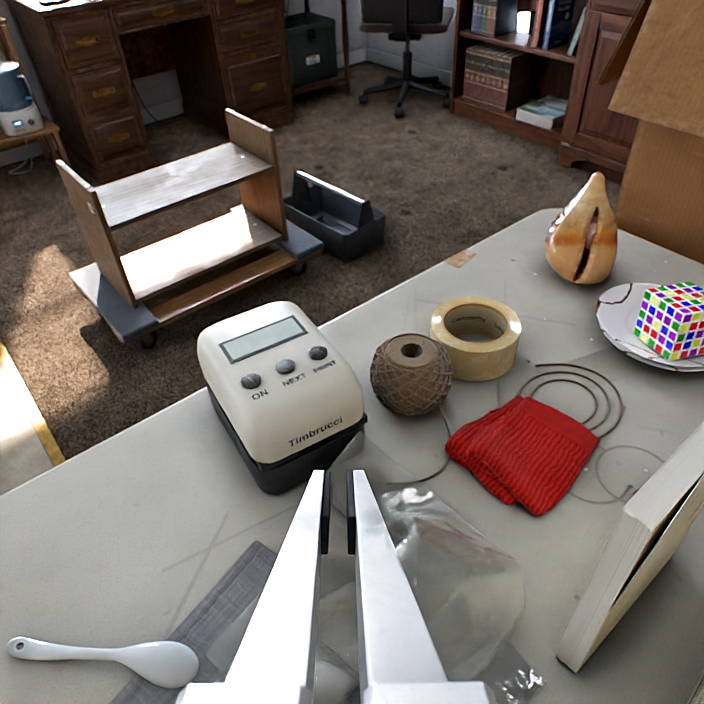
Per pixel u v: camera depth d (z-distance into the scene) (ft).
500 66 9.725
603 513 1.846
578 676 1.503
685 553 1.736
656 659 1.525
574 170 8.988
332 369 1.854
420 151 9.721
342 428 1.904
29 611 1.694
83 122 8.685
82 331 6.555
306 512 0.496
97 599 1.711
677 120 2.534
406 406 2.084
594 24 7.697
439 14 9.637
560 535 1.796
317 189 8.088
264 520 1.880
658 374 2.286
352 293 6.858
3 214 8.760
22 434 5.444
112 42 8.397
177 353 6.232
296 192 7.851
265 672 0.291
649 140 2.977
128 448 2.126
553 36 8.863
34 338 6.502
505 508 1.874
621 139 8.121
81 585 1.745
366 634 0.324
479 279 2.805
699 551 1.739
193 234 6.932
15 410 5.678
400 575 0.390
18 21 8.907
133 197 5.862
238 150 6.611
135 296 6.049
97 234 5.733
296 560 0.410
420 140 10.057
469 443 1.990
